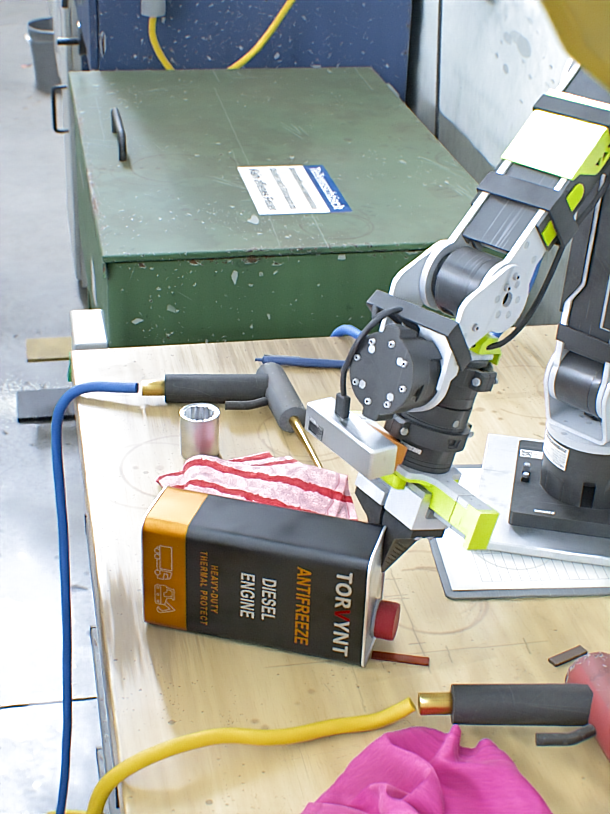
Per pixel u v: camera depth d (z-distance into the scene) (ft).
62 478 5.197
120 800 3.385
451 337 3.346
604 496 4.280
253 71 8.331
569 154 3.540
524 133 3.640
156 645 3.781
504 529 4.270
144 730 3.479
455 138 8.325
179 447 4.734
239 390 4.959
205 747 3.433
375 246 5.908
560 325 4.133
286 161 6.846
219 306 5.911
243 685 3.647
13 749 7.385
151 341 5.925
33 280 12.914
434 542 4.260
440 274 3.502
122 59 8.499
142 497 4.444
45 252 13.527
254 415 4.954
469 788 3.302
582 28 1.476
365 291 6.015
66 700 5.748
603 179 3.909
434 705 3.482
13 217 14.334
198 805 3.257
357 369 3.446
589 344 4.064
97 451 4.690
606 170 3.877
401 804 3.098
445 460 3.617
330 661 3.748
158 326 5.898
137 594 3.983
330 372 5.276
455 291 3.473
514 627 3.911
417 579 4.100
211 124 7.347
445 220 6.196
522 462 4.538
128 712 3.536
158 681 3.648
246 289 5.898
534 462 4.541
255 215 6.163
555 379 4.187
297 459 4.692
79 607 8.512
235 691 3.624
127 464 4.622
